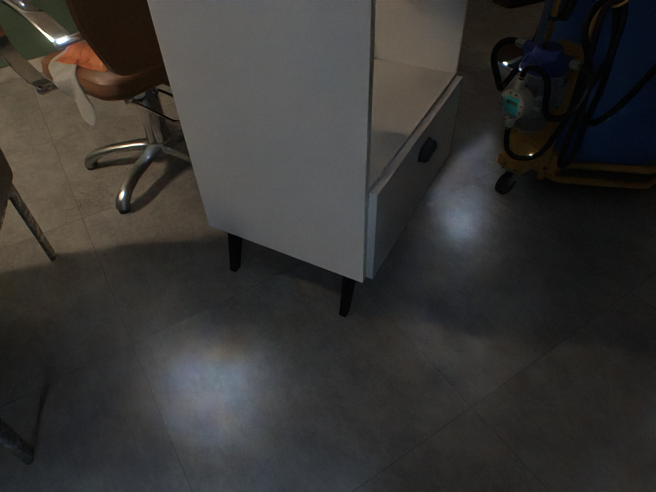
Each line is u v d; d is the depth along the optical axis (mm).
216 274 1363
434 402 1058
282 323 1230
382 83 1237
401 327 1207
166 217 1555
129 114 2070
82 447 1012
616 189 1573
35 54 2375
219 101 939
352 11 686
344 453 984
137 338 1213
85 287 1346
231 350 1177
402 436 1005
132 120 2031
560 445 977
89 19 1098
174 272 1375
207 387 1106
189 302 1292
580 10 1271
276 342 1189
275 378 1117
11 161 1839
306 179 962
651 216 1471
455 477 941
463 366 1120
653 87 1280
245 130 957
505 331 1186
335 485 939
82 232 1518
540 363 1117
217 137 1013
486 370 1110
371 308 1255
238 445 1005
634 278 1293
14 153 1880
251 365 1144
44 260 1432
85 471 975
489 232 1446
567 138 1346
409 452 981
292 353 1164
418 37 1251
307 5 714
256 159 997
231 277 1353
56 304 1304
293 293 1302
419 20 1221
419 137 1056
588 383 1075
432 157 1241
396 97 1180
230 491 938
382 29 1285
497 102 2023
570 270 1323
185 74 937
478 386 1081
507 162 1531
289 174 978
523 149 1525
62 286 1352
